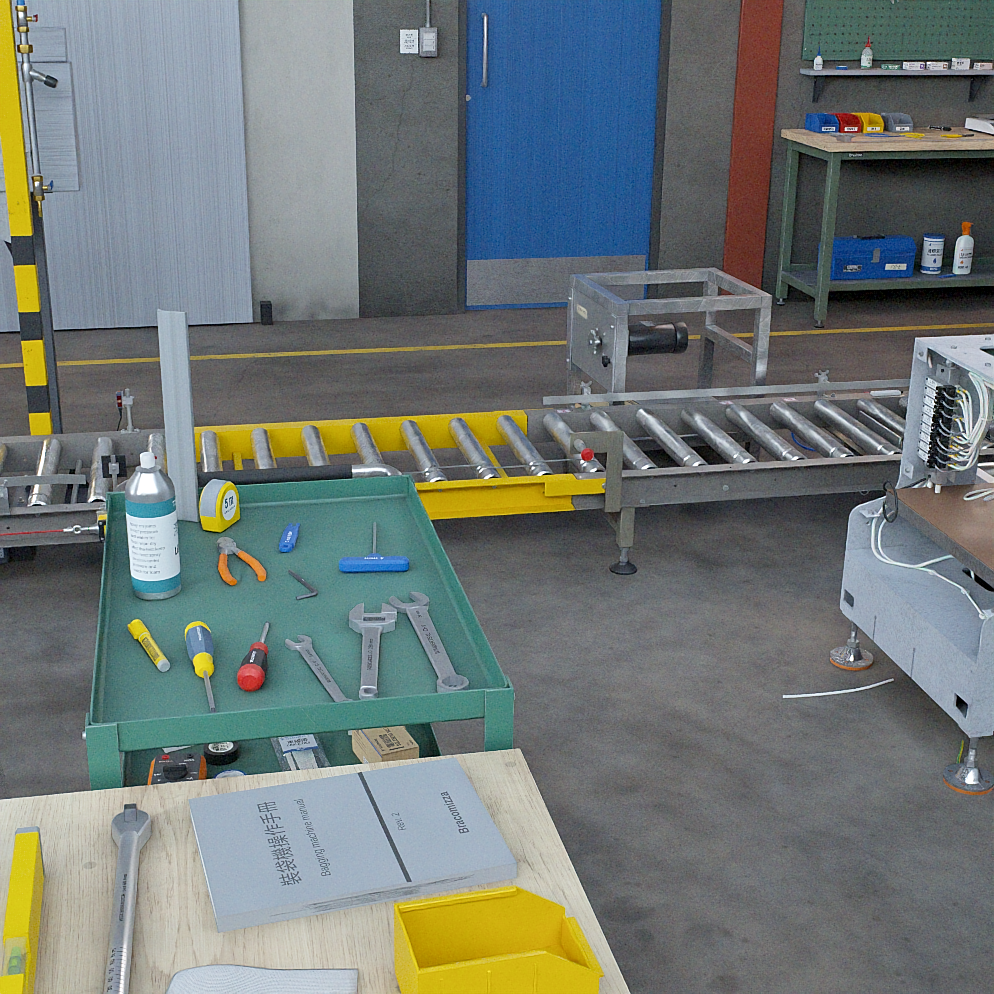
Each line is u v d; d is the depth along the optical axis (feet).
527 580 13.468
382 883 4.703
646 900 8.966
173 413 7.289
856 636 11.939
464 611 6.403
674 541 14.404
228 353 20.756
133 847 4.846
